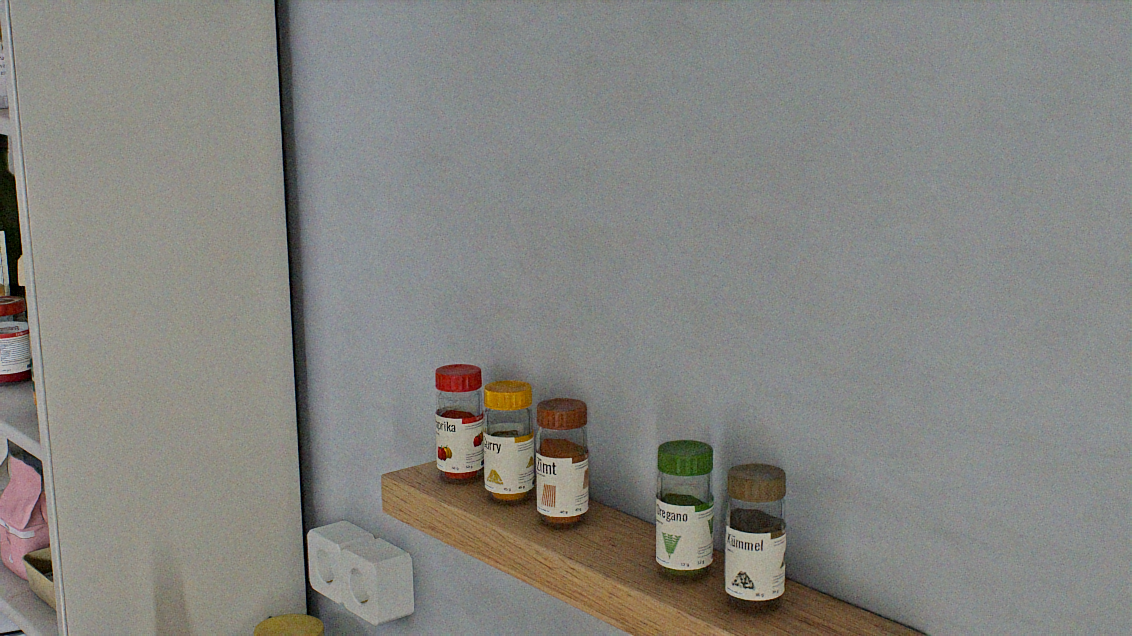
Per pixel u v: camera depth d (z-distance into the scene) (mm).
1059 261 953
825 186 1093
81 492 1588
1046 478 986
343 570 1654
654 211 1240
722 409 1214
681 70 1190
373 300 1608
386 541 1666
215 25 1592
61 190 1517
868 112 1052
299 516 1767
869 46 1043
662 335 1257
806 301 1125
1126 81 898
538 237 1367
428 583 1611
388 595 1616
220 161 1623
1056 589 993
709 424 1229
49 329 1534
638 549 1244
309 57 1632
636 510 1319
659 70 1210
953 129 999
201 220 1621
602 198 1289
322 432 1741
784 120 1114
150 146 1569
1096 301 937
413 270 1538
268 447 1724
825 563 1152
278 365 1713
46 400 1546
